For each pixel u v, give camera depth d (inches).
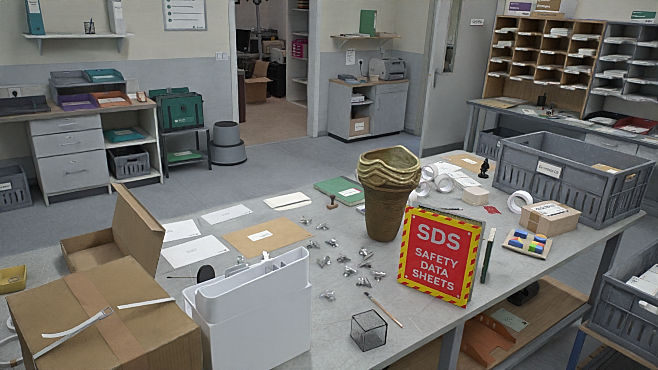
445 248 59.41
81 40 162.73
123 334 38.84
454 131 209.19
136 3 169.23
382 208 72.25
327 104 237.75
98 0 161.76
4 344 51.27
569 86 165.67
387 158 77.40
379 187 69.57
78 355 36.51
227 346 44.37
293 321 49.09
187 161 183.20
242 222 80.91
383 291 63.34
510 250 75.29
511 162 96.27
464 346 85.78
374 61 236.63
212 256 70.08
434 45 184.36
